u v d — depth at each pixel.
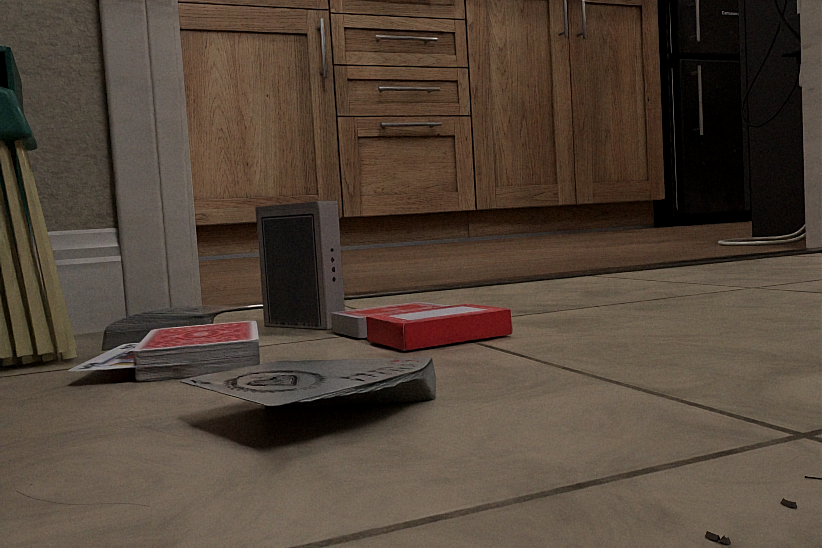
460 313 0.437
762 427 0.236
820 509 0.172
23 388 0.377
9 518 0.197
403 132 2.283
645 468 0.206
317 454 0.237
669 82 2.667
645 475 0.200
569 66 2.498
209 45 2.064
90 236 0.597
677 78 2.624
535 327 0.476
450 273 1.007
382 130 2.257
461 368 0.359
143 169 0.601
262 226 0.553
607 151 2.579
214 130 2.078
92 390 0.361
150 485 0.217
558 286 0.735
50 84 0.587
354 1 2.208
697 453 0.215
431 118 2.316
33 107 0.583
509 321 0.443
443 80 2.329
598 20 2.544
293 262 0.536
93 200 0.602
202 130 2.066
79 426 0.292
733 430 0.235
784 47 1.276
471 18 2.354
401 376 0.280
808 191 1.054
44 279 0.439
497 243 2.059
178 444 0.258
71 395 0.352
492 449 0.231
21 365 0.450
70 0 0.590
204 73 2.062
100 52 0.600
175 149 0.616
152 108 0.603
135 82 0.597
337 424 0.271
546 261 1.139
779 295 0.562
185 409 0.309
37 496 0.213
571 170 2.517
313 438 0.255
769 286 0.625
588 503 0.183
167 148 0.614
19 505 0.207
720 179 2.690
